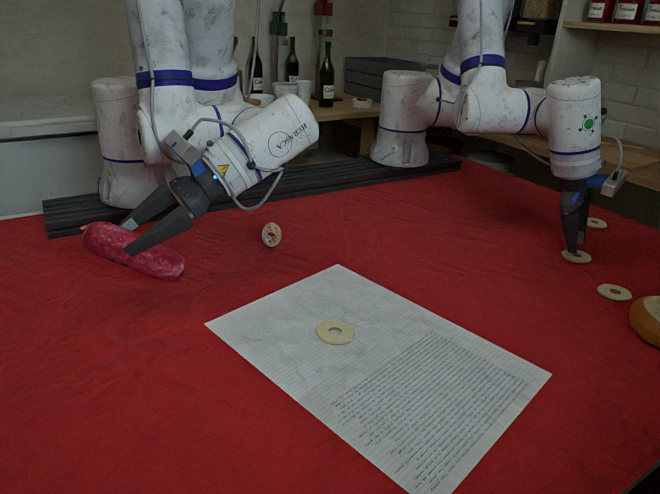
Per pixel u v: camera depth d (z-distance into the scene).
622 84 1.751
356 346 0.766
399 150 1.510
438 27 2.454
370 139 2.424
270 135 0.780
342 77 2.754
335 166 1.536
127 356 0.718
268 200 1.314
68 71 2.009
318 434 0.603
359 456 0.575
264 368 0.709
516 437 0.611
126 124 1.047
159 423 0.605
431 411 0.646
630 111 1.747
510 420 0.637
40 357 0.705
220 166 0.763
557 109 0.930
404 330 0.811
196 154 0.722
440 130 2.463
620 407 0.667
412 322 0.834
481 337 0.803
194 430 0.598
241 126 0.790
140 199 1.109
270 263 1.004
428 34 2.523
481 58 1.001
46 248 1.016
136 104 1.037
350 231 1.169
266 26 2.394
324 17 2.543
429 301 0.898
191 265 0.980
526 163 2.164
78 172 1.630
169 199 0.816
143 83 0.800
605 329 0.840
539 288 0.961
